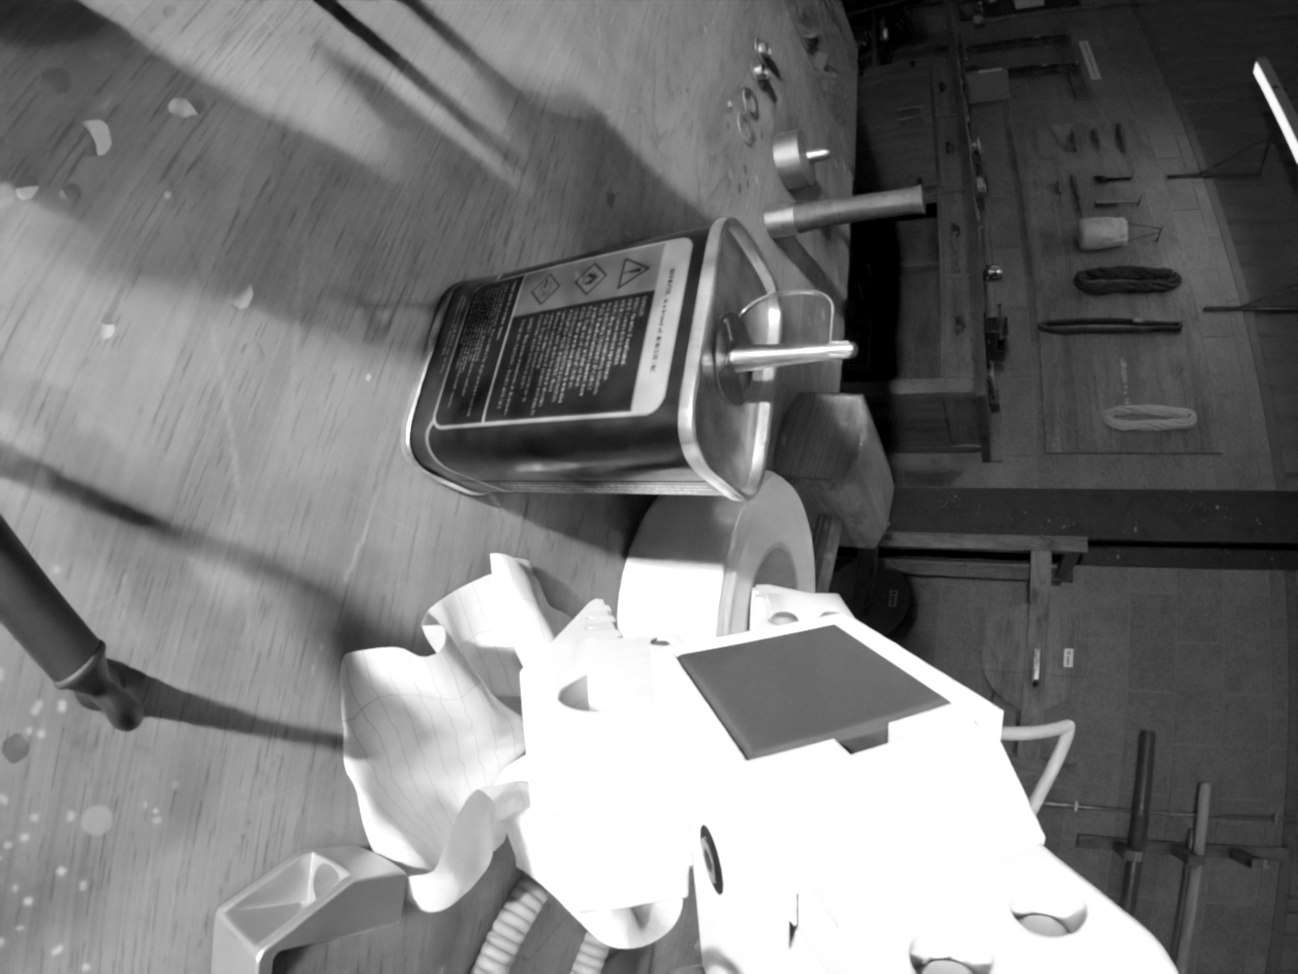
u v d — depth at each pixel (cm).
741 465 17.6
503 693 22.4
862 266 314.8
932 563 286.4
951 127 300.4
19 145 9.2
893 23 421.4
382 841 16.8
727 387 16.6
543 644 21.0
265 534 15.6
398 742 18.4
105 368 11.6
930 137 301.6
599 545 29.5
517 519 24.6
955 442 298.5
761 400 18.8
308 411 16.7
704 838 6.6
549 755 8.9
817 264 60.7
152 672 12.6
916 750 5.5
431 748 19.9
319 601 17.0
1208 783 188.8
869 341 292.6
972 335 256.6
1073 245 313.0
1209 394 252.8
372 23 17.1
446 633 18.3
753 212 46.0
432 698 18.2
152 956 11.3
